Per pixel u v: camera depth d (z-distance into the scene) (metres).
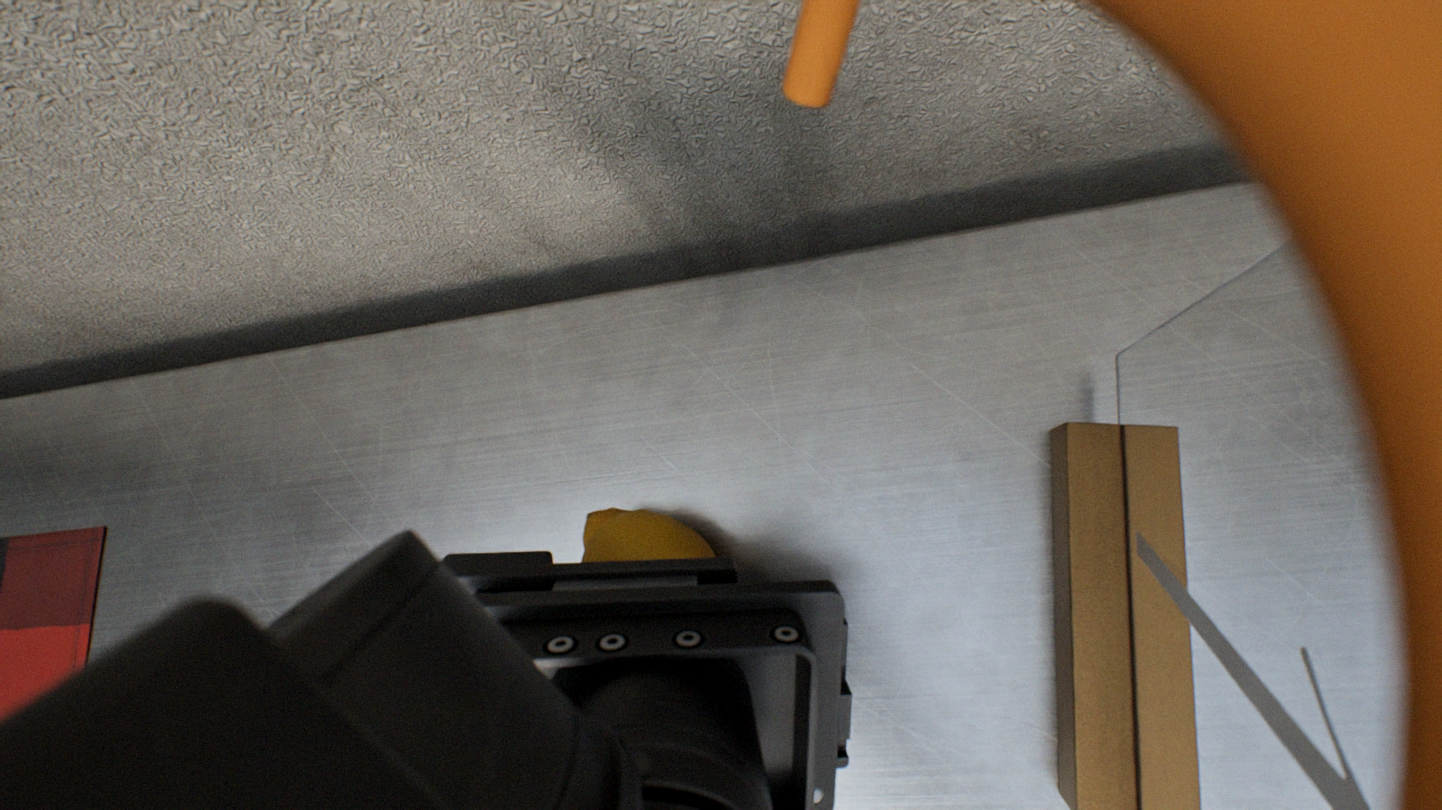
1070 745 0.196
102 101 0.182
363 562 0.080
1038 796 0.207
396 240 0.277
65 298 0.301
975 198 0.290
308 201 0.241
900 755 0.218
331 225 0.260
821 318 0.257
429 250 0.289
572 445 0.269
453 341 0.292
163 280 0.293
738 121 0.219
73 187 0.219
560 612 0.153
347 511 0.285
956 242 0.252
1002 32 0.189
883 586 0.231
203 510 0.302
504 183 0.242
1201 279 0.230
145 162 0.210
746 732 0.135
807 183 0.263
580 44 0.178
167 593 0.297
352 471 0.289
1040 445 0.229
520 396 0.279
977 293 0.246
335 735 0.052
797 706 0.161
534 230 0.280
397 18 0.164
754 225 0.296
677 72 0.193
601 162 0.235
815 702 0.146
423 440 0.285
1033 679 0.215
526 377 0.280
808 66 0.082
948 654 0.222
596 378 0.273
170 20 0.158
